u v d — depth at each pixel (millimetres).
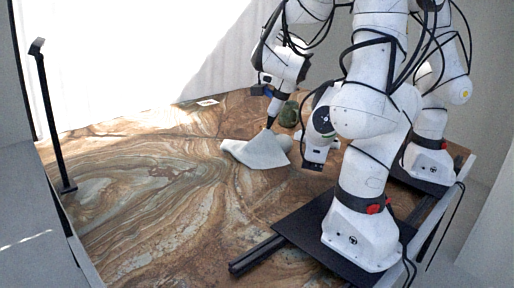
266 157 1175
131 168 1064
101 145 1199
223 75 1827
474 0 2172
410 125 642
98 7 1190
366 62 570
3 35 2297
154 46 1452
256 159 1169
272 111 1066
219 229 826
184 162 1124
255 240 797
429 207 949
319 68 2797
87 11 1168
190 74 1661
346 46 2963
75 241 1409
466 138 2567
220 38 1702
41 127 1209
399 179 1032
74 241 1408
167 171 1063
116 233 777
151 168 1073
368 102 551
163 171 1061
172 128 1376
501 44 2120
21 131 2725
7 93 2508
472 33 2274
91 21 1198
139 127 1369
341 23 2768
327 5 735
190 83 1684
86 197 898
